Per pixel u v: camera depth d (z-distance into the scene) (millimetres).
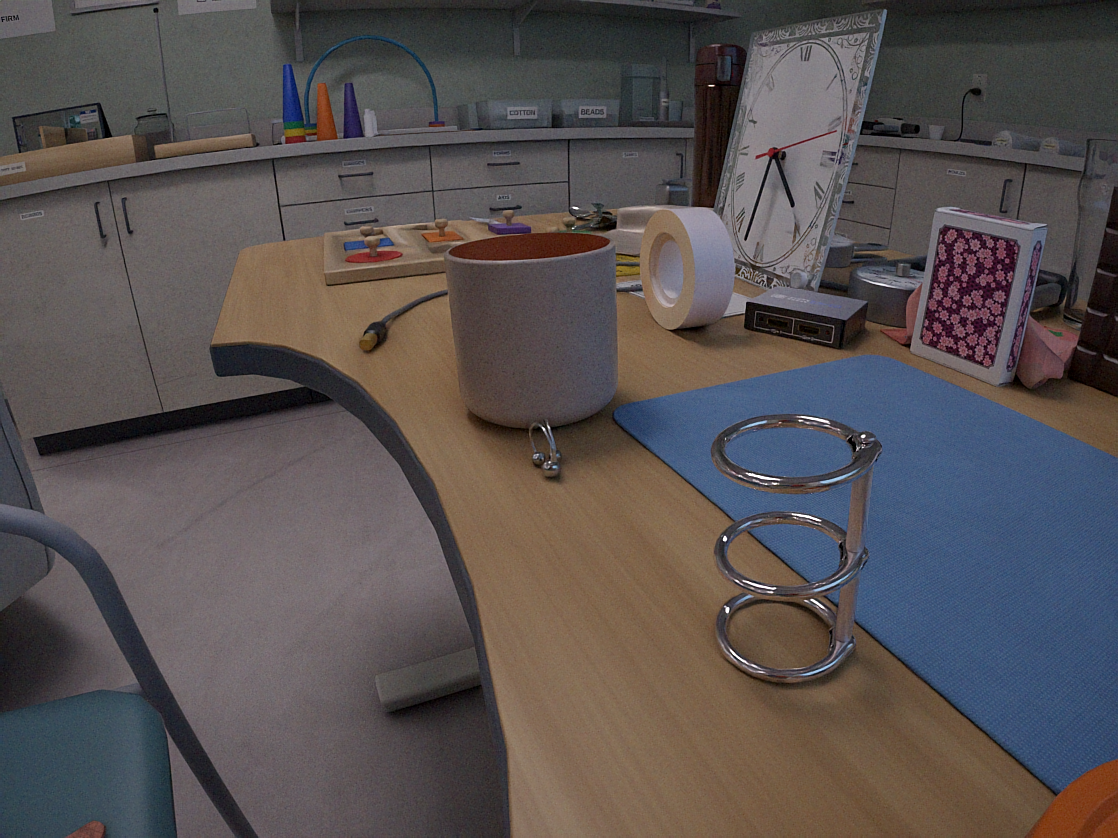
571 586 195
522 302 259
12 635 1129
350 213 1948
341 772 909
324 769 913
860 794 124
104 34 1802
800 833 117
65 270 1659
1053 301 470
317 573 1364
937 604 175
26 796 388
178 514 1577
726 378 348
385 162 1927
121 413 1888
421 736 977
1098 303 311
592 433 291
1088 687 138
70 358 1758
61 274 1658
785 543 208
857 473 129
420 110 2334
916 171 2024
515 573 202
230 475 1765
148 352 1856
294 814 836
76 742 438
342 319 476
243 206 1810
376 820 835
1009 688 143
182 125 2036
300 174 1841
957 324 346
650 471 258
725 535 167
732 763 135
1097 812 69
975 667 151
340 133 2103
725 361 372
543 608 186
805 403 310
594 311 272
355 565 1390
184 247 1784
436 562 1399
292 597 1289
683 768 135
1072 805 71
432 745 961
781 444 272
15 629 1147
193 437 1998
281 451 1897
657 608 185
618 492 244
